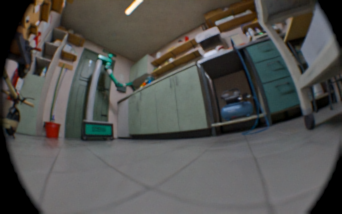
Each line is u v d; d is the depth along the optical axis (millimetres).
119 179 184
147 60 2395
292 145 164
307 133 167
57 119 1094
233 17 1378
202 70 1170
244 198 84
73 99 1439
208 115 1121
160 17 1758
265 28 331
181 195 129
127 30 1924
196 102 1121
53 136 797
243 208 67
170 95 1352
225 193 111
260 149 254
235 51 882
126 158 392
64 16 932
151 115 1497
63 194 66
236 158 252
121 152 525
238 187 115
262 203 60
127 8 1404
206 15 1615
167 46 2517
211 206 90
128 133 1816
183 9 1610
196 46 1982
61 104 1208
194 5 1518
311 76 133
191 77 1213
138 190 146
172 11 1644
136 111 1740
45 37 679
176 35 2302
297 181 53
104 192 118
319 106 467
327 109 222
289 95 574
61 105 1206
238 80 1413
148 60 2421
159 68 2192
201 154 394
